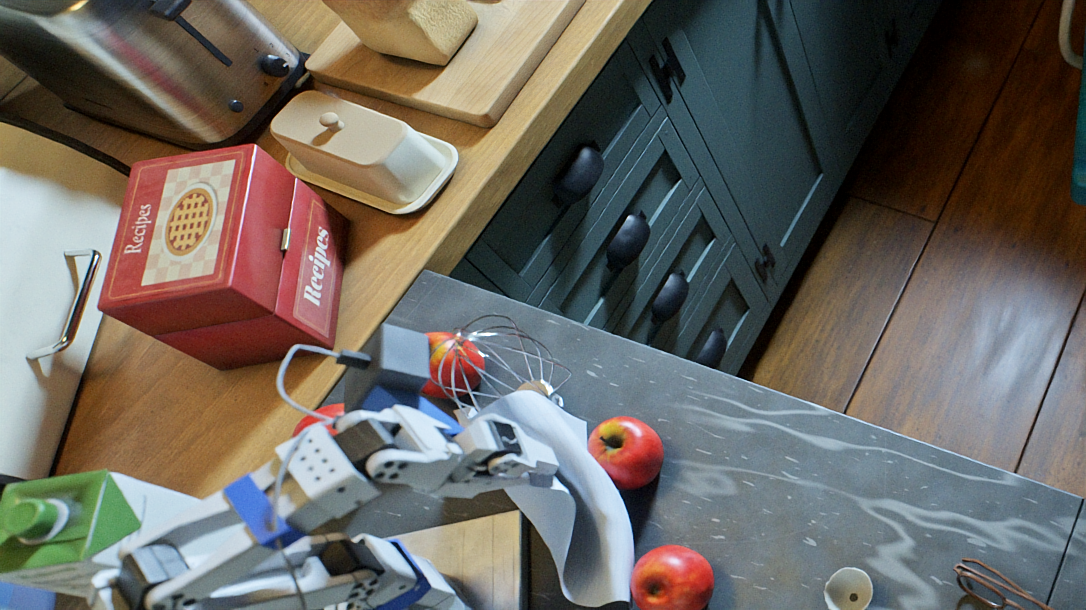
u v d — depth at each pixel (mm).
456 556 763
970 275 1960
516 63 986
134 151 964
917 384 1850
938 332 1901
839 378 1856
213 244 764
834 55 1722
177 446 821
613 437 762
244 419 832
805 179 1776
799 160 1723
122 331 871
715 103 1373
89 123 980
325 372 852
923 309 1924
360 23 919
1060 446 1792
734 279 1613
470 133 973
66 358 833
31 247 824
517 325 873
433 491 634
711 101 1361
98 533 583
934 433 1804
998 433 1804
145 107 888
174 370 853
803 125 1692
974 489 801
